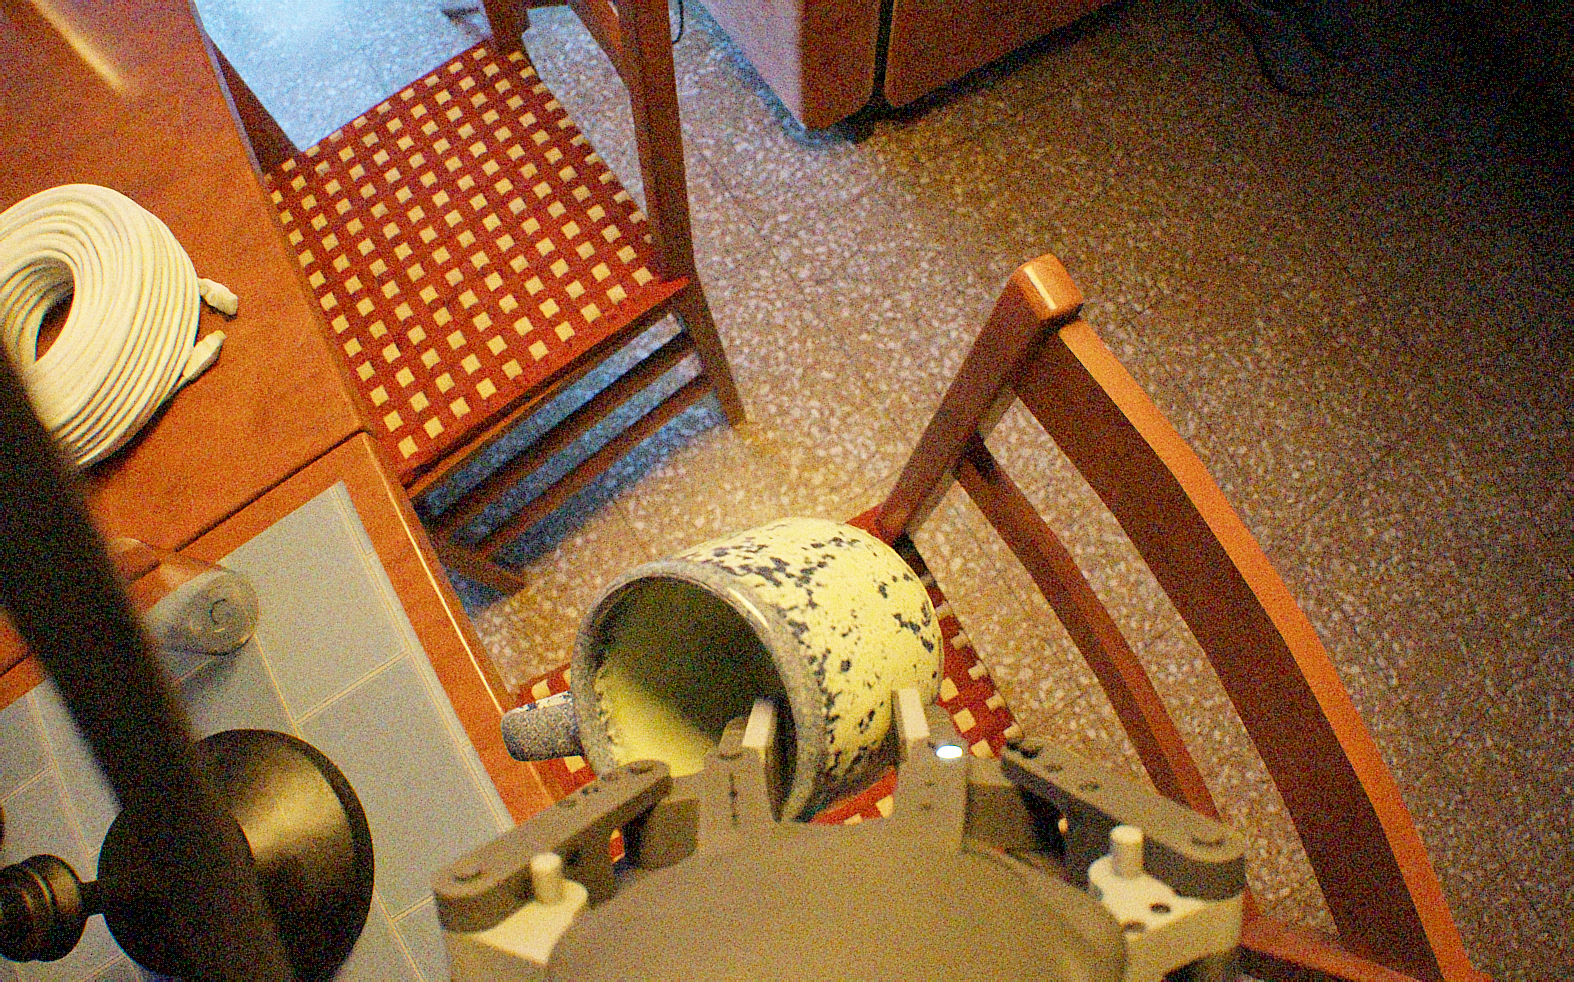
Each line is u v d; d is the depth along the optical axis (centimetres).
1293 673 33.4
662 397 126.3
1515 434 124.6
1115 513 41.9
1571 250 134.1
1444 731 112.5
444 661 40.6
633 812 16.2
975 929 7.6
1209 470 123.1
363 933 36.9
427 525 87.4
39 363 39.4
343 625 40.8
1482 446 124.1
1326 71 143.4
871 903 7.7
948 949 7.1
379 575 41.5
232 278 46.3
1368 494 122.1
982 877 8.7
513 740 25.1
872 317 129.5
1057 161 137.1
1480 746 111.8
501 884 13.0
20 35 52.4
